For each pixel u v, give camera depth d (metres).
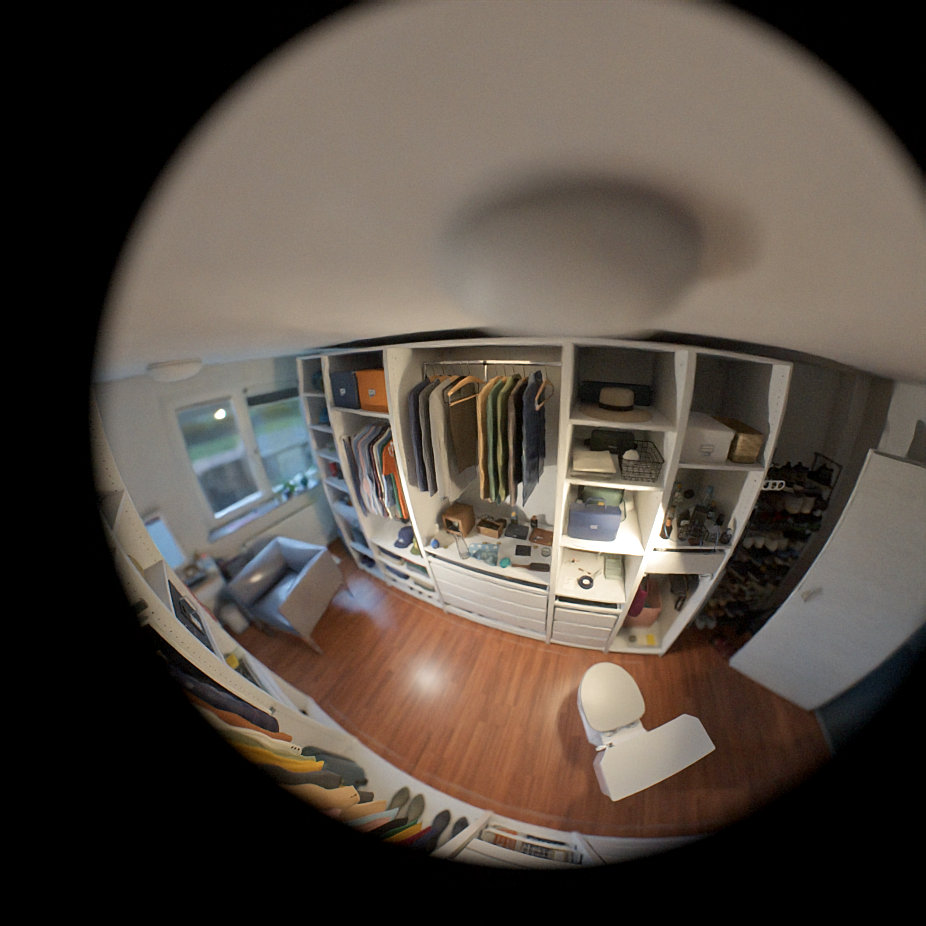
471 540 1.602
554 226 0.125
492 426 1.143
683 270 0.156
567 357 0.905
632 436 1.273
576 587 1.319
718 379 1.255
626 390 1.059
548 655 1.399
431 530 1.570
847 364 0.648
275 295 0.227
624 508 1.365
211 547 0.863
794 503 1.020
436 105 0.052
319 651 0.975
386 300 0.403
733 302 0.321
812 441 1.163
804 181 0.056
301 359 1.346
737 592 1.388
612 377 1.419
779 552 1.163
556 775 0.546
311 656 0.935
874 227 0.050
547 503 1.762
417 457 1.269
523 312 0.198
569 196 0.115
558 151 0.088
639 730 0.633
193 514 0.770
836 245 0.088
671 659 1.245
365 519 1.679
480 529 1.659
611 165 0.096
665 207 0.128
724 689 0.884
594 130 0.071
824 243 0.094
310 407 1.532
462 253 0.156
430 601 1.737
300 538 1.769
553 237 0.129
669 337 1.035
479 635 1.539
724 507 1.095
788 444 1.228
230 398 1.201
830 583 0.635
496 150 0.087
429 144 0.075
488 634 1.558
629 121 0.062
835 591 0.600
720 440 0.862
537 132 0.075
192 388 0.823
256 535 1.299
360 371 1.230
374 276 0.263
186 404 0.800
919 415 0.452
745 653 0.971
